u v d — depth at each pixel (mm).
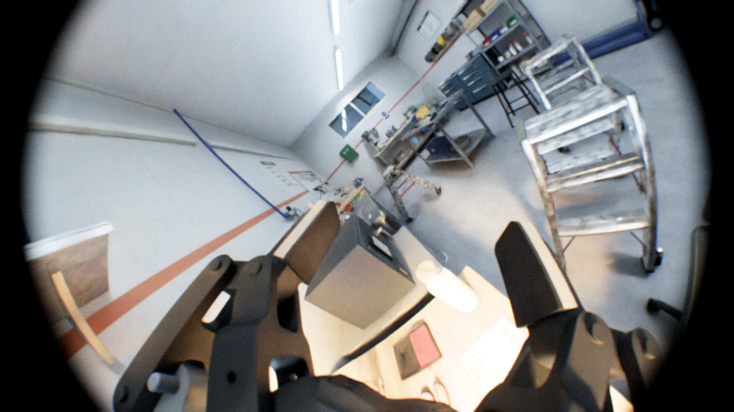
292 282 52
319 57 2233
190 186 697
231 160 1308
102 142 299
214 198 803
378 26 2647
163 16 400
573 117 334
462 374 216
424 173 3013
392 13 2522
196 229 564
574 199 649
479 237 1148
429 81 4137
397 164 4351
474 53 2482
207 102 1239
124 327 138
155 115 739
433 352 291
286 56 1689
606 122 326
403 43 3506
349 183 4576
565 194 718
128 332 139
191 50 742
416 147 4074
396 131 4182
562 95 1087
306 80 2488
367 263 508
